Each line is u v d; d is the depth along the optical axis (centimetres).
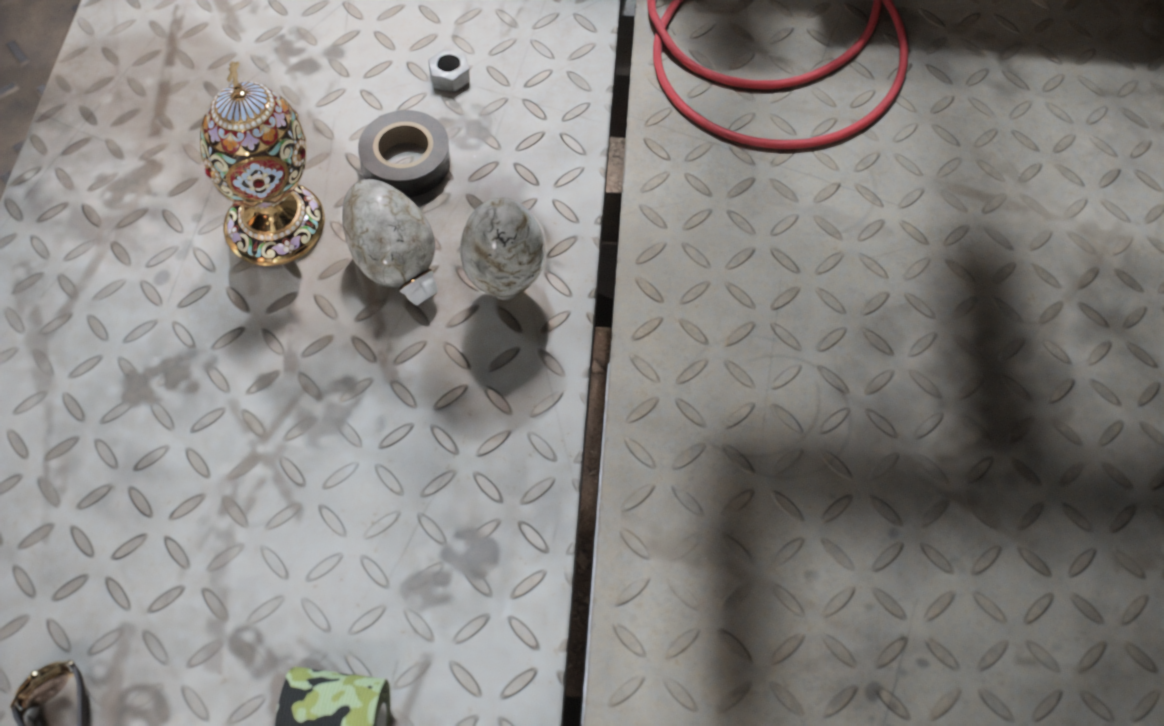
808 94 102.7
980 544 81.2
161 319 89.4
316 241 93.1
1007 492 83.4
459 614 77.9
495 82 102.6
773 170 98.2
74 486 81.8
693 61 103.3
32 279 90.9
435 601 78.3
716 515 82.2
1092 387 88.0
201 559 79.3
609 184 205.1
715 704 75.1
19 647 75.4
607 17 107.0
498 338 89.3
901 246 94.5
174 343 88.3
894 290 92.3
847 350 89.4
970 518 82.3
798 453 84.8
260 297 90.7
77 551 79.2
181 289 90.8
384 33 105.4
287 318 89.7
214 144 84.3
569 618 78.2
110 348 87.9
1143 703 75.1
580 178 97.4
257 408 85.6
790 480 83.7
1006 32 107.3
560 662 76.4
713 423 85.9
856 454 84.8
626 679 75.9
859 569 80.2
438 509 81.9
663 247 94.0
